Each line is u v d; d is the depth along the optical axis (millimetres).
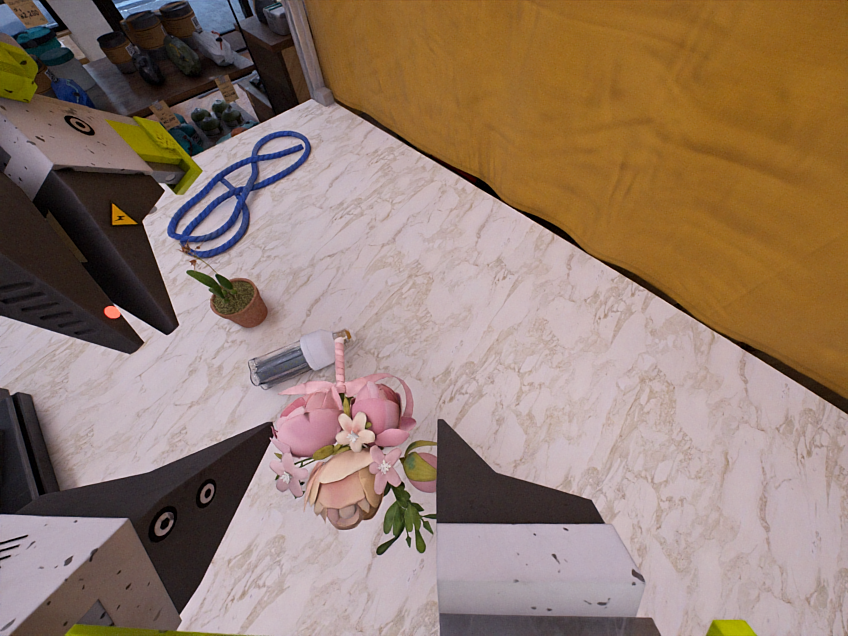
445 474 85
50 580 58
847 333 311
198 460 99
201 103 2437
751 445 334
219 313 383
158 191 129
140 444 358
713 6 242
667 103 298
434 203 535
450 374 386
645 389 368
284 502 325
